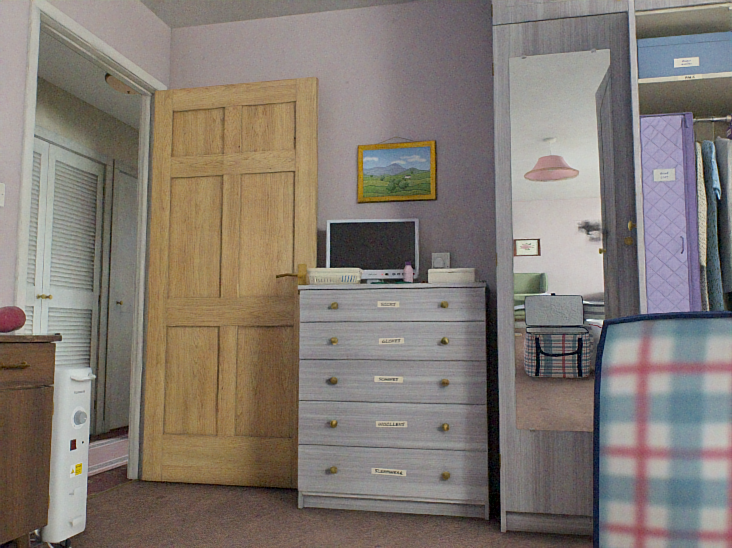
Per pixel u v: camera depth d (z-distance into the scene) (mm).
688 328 534
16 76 2479
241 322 3212
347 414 2728
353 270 2808
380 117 3306
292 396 3134
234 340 3211
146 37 3373
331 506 2752
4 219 2406
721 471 547
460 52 3247
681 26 2580
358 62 3360
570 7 2529
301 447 2758
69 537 2240
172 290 3324
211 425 3210
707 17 2506
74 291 4593
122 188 5183
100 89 4516
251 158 3282
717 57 2513
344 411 2732
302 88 3257
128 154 5270
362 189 3280
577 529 2393
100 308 4856
